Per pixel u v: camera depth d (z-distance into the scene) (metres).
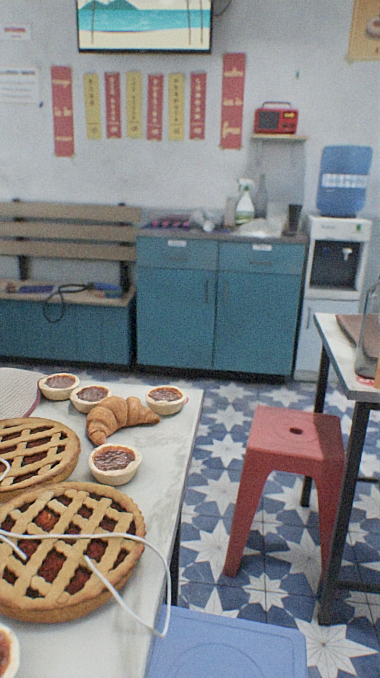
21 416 0.858
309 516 1.727
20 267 3.089
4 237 3.065
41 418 0.805
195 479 1.912
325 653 1.235
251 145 2.700
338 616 1.340
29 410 0.879
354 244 2.629
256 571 1.482
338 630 1.299
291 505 1.781
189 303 2.631
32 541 0.553
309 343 2.741
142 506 0.645
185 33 2.473
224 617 0.818
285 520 1.703
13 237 3.058
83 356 2.868
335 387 2.778
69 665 0.437
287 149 2.685
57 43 2.634
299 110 2.609
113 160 2.819
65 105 2.741
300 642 0.778
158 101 2.676
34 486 0.647
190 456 0.777
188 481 1.898
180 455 0.763
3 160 2.895
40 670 0.432
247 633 0.792
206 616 0.818
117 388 0.986
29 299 2.756
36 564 0.515
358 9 2.414
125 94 2.684
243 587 1.423
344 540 1.199
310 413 1.521
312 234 2.526
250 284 2.553
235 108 2.642
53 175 2.891
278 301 2.567
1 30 2.643
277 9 2.456
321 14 2.442
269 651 0.763
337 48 2.486
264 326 2.627
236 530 1.409
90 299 2.738
